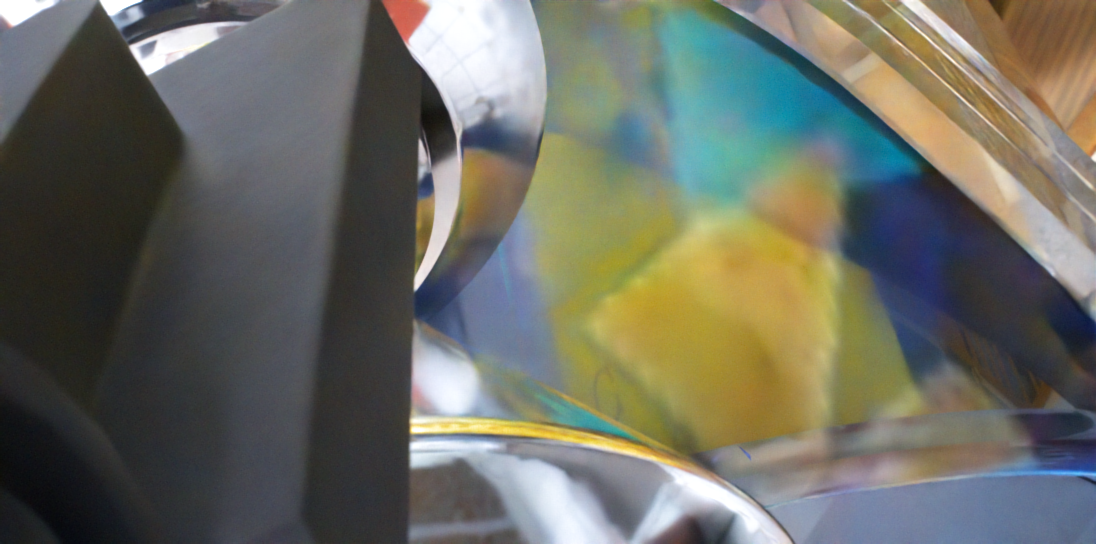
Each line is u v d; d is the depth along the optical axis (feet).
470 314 0.512
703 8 0.597
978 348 0.492
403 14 0.327
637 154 0.541
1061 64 1.228
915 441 0.461
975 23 0.690
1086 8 1.172
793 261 0.506
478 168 0.367
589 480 0.171
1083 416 0.488
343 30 0.183
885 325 0.490
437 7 0.336
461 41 0.345
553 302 0.504
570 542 0.169
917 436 0.461
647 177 0.533
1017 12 1.163
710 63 0.574
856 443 0.457
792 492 0.457
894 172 0.547
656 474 0.177
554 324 0.498
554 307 0.503
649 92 0.562
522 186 0.396
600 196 0.530
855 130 0.559
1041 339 0.508
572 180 0.537
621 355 0.484
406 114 0.182
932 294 0.505
